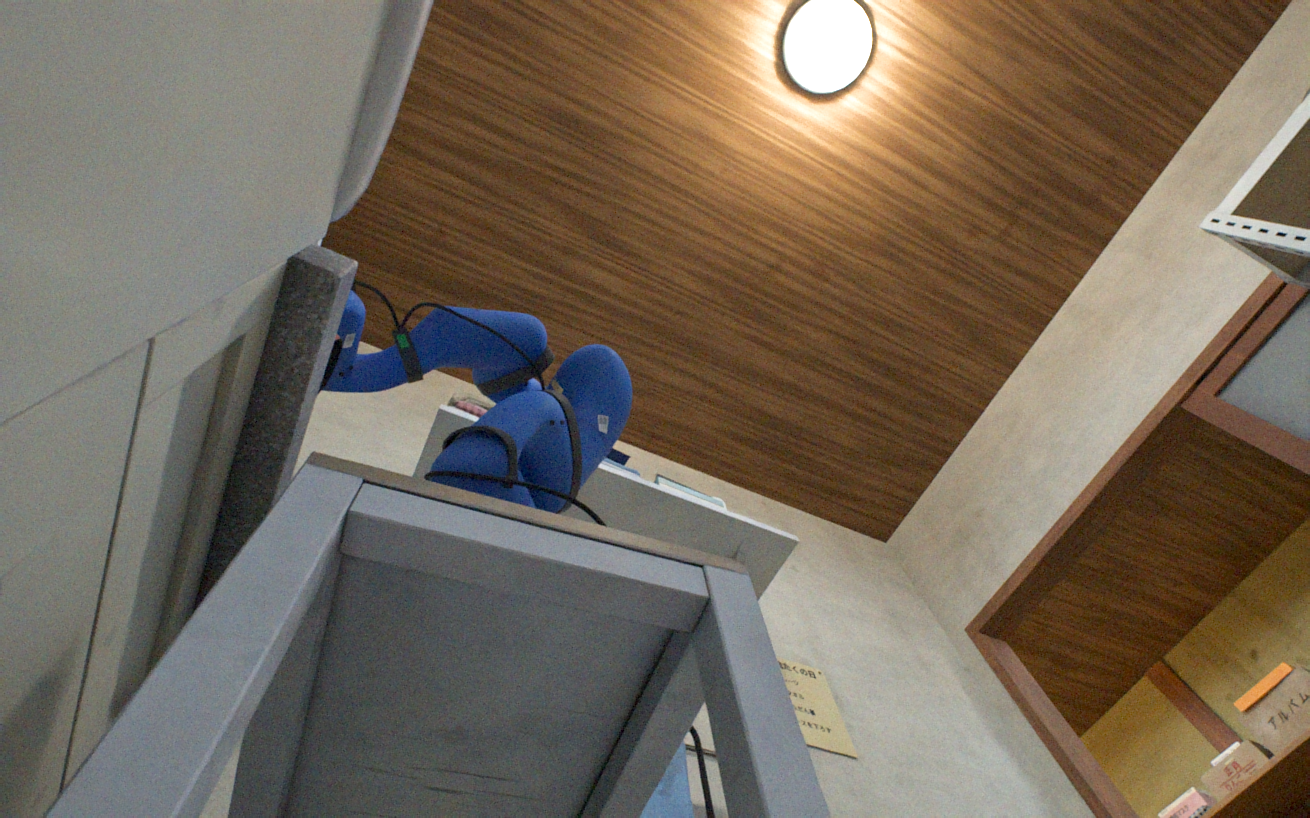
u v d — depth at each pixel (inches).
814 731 58.65
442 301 81.69
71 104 5.98
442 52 70.19
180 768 9.49
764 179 78.56
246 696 11.00
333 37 11.17
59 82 5.75
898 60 74.13
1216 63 77.02
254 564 13.14
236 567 12.92
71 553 11.02
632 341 85.96
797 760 13.70
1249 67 76.57
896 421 94.35
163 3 6.65
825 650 70.68
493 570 16.66
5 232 5.82
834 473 97.28
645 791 20.82
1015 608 80.52
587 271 81.58
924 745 64.26
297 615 13.36
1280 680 96.07
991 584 82.78
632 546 18.40
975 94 76.33
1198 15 74.65
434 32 69.34
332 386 34.10
